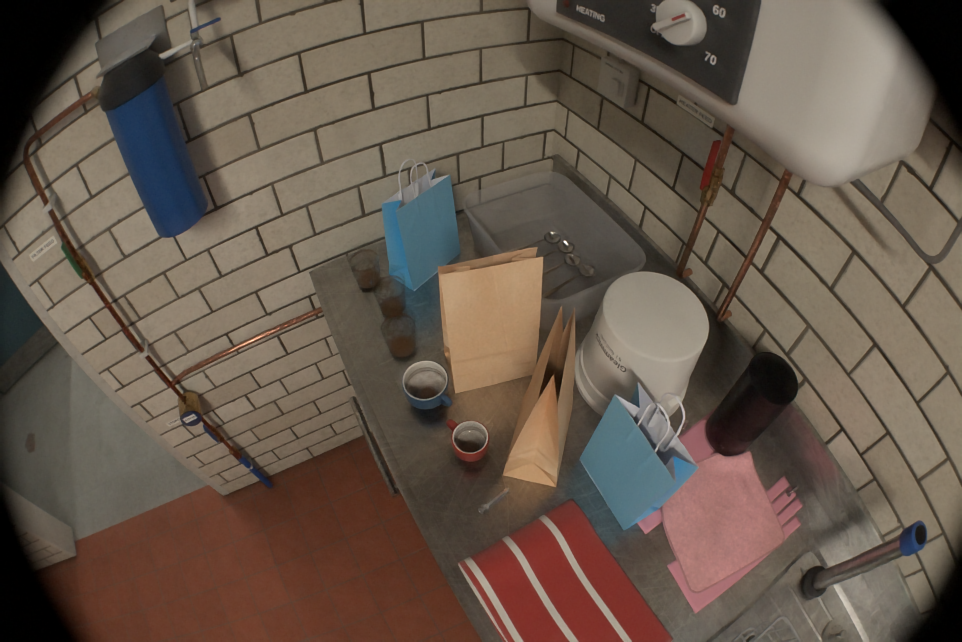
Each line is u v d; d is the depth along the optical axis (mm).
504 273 702
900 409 515
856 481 637
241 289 1014
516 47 896
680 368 723
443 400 825
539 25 871
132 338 859
